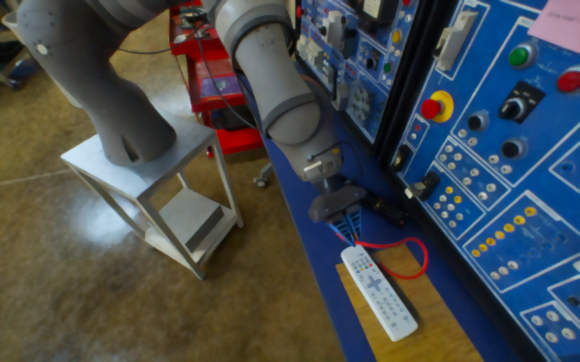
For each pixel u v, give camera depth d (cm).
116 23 57.1
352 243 49.7
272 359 105.5
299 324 113.9
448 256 53.4
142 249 138.9
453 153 47.8
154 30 361.0
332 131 45.0
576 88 28.5
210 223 126.0
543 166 34.2
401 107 56.3
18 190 167.8
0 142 200.7
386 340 45.7
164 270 131.0
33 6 52.2
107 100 67.4
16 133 208.1
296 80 38.7
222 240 141.9
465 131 44.3
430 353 44.3
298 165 45.8
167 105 232.9
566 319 35.9
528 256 38.9
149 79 265.9
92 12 58.1
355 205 48.7
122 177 78.3
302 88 38.7
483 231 45.5
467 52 40.6
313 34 97.0
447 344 45.1
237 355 106.6
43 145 197.7
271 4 41.7
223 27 43.5
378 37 60.2
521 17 32.7
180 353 107.3
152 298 122.0
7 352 108.2
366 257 53.6
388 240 58.7
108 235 144.8
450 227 52.9
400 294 50.8
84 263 134.0
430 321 47.6
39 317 117.1
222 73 168.5
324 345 108.5
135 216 153.1
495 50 36.6
